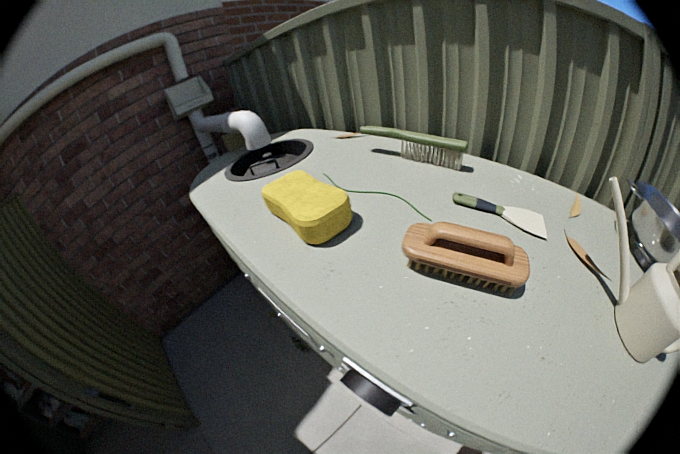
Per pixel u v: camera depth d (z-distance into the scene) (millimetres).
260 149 826
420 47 478
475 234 220
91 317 696
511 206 341
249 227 423
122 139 857
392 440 787
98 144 735
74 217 711
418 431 755
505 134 490
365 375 267
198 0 745
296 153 834
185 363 1270
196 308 1694
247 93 1258
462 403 144
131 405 499
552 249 245
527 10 209
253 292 1786
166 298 1425
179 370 1216
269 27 1226
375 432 847
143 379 790
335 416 961
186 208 1383
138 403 577
